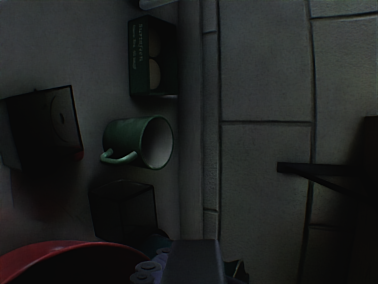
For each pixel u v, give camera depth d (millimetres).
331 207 423
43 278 281
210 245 64
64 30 313
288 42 448
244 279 371
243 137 512
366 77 377
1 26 238
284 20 448
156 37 461
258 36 479
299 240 457
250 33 487
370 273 243
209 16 533
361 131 389
